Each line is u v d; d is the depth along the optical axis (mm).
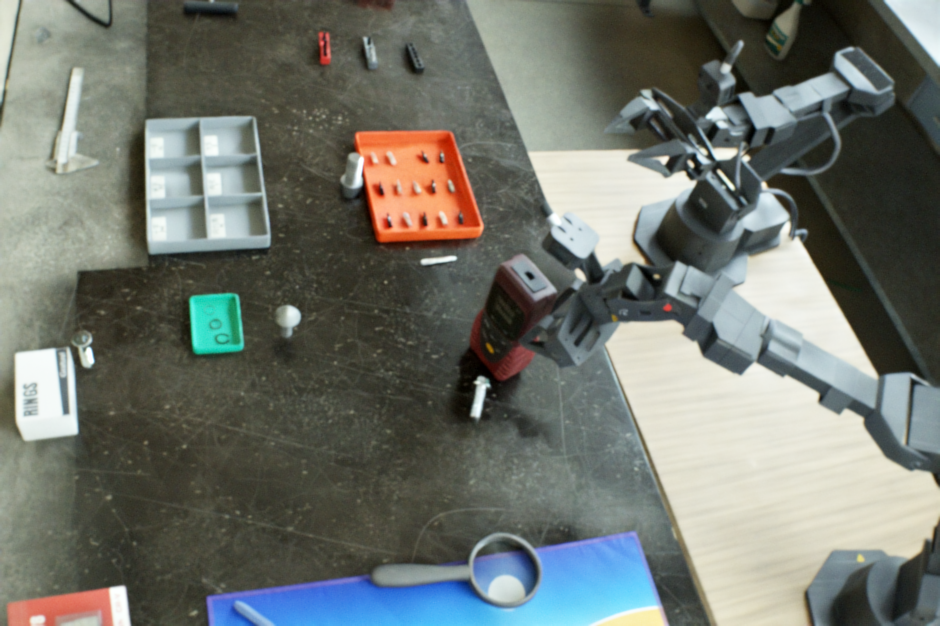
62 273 1067
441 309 1157
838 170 2592
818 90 1286
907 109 2927
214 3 1430
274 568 903
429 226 1238
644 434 1249
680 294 864
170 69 1334
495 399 1089
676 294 863
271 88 1352
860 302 2528
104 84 1286
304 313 1108
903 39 1997
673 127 1172
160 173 1196
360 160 1201
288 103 1339
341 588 903
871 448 1318
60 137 1193
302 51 1423
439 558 949
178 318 1064
